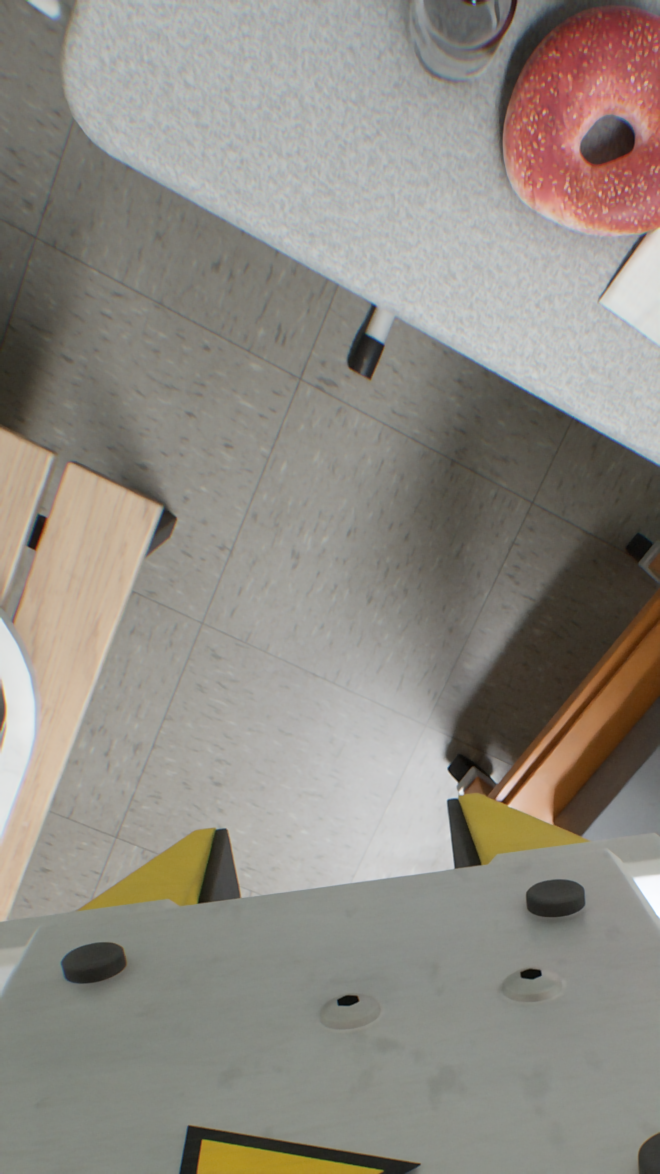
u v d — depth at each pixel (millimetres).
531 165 524
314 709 1507
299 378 1353
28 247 1267
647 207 531
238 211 536
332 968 111
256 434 1370
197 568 1420
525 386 588
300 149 528
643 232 543
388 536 1435
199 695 1481
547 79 510
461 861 182
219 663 1469
